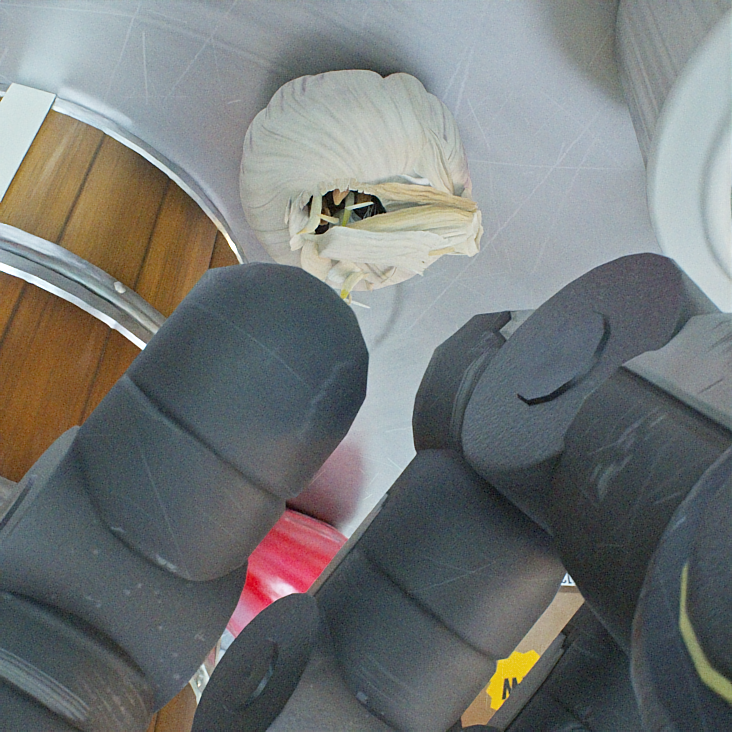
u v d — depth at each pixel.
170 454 0.080
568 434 0.073
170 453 0.080
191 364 0.081
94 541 0.080
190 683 0.204
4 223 0.208
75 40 0.232
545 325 0.089
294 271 0.086
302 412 0.082
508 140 0.248
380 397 0.328
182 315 0.084
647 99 0.188
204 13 0.225
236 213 0.271
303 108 0.215
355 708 0.090
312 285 0.085
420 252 0.218
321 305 0.083
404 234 0.214
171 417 0.081
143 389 0.083
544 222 0.268
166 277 0.236
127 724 0.080
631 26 0.203
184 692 0.199
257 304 0.081
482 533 0.090
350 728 0.089
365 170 0.214
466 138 0.248
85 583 0.079
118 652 0.080
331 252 0.219
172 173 0.256
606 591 0.065
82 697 0.076
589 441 0.069
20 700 0.073
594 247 0.273
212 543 0.082
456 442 0.097
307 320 0.082
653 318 0.075
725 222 0.181
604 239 0.271
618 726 0.100
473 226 0.226
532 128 0.245
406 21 0.224
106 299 0.214
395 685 0.089
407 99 0.215
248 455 0.081
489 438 0.084
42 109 0.236
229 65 0.236
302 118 0.214
